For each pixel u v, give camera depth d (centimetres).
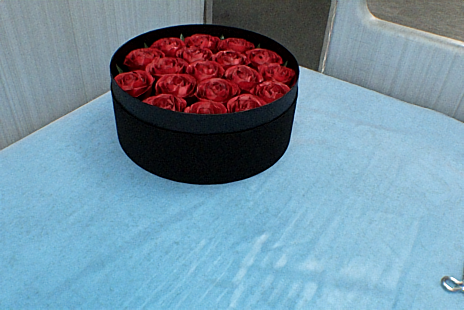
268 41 69.2
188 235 51.0
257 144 56.1
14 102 66.7
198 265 47.7
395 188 59.1
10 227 50.7
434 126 71.7
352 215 54.8
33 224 51.1
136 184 57.4
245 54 68.9
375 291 46.6
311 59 150.9
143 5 82.3
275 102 54.1
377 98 78.3
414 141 68.1
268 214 54.3
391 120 72.9
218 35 73.0
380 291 46.6
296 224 53.3
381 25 80.0
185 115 51.1
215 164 55.7
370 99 77.9
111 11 76.1
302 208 55.5
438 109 81.0
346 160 63.6
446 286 46.4
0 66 62.4
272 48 69.1
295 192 57.7
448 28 273.4
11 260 47.1
